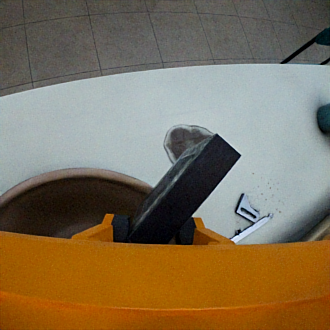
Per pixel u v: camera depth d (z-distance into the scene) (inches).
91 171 9.52
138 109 15.52
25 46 38.47
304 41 66.33
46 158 13.44
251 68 19.11
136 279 2.94
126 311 2.45
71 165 13.96
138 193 11.30
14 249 3.22
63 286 2.66
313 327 2.19
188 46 50.52
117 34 44.87
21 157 12.91
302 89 21.51
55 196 10.95
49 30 40.04
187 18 50.76
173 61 49.09
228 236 17.73
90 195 11.84
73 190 11.05
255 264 3.32
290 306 2.56
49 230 12.64
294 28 64.93
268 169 19.33
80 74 42.26
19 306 2.31
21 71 38.33
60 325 2.17
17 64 38.03
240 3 57.06
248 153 18.59
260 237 18.89
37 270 2.86
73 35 41.73
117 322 2.33
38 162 13.27
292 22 64.85
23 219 10.61
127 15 45.66
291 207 20.30
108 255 3.39
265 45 59.27
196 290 2.79
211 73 17.61
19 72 38.20
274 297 2.63
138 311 2.46
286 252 3.61
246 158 18.50
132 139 15.33
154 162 15.81
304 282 2.86
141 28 46.71
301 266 3.22
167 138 16.18
